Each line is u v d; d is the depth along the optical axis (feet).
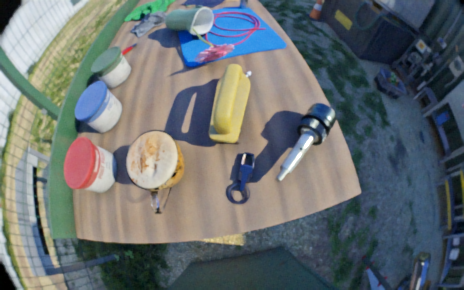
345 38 5.831
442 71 3.030
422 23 2.623
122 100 1.080
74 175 0.607
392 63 5.368
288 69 1.190
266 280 1.776
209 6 1.608
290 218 0.829
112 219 0.782
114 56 0.925
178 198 0.855
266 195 0.872
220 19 1.445
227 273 2.269
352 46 5.628
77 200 0.793
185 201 0.851
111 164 0.835
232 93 0.767
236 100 0.932
